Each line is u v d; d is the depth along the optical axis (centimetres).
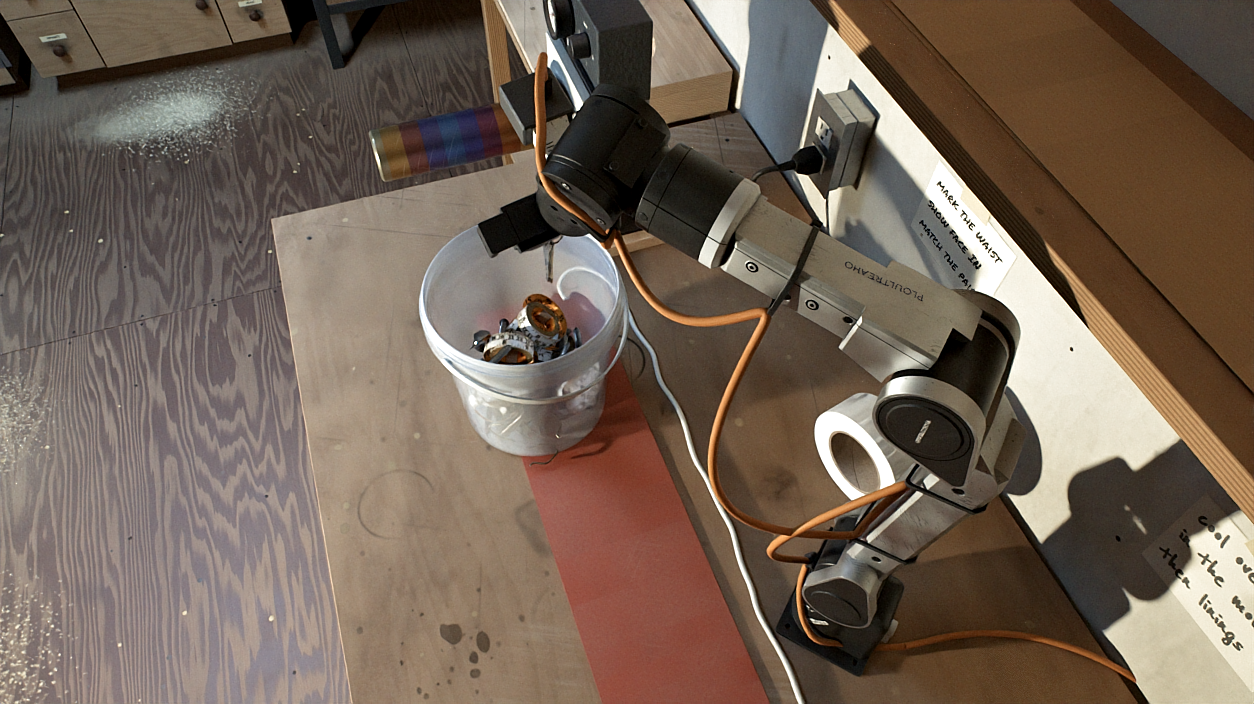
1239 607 67.2
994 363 49.7
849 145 99.0
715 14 131.0
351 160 251.2
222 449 194.0
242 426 197.7
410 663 81.2
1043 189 51.2
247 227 234.7
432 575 86.3
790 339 104.5
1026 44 59.5
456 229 114.5
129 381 204.4
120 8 249.5
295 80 272.8
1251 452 40.7
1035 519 89.3
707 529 89.7
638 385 100.2
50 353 208.9
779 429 97.0
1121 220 49.5
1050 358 80.4
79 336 212.0
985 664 82.0
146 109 263.2
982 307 50.9
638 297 108.1
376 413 97.4
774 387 100.4
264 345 211.3
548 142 61.8
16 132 256.2
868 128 97.8
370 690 79.6
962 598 85.8
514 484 92.4
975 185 53.1
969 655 82.4
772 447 95.6
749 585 85.6
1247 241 48.7
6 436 195.1
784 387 100.4
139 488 188.0
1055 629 84.1
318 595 174.6
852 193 106.7
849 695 80.1
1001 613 84.9
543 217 64.5
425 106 266.2
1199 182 51.5
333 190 243.7
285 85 271.2
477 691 79.8
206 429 197.0
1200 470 67.3
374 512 90.2
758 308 51.7
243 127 259.0
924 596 85.8
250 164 249.5
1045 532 88.3
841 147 98.7
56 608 172.1
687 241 50.8
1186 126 54.6
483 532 89.1
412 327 104.7
